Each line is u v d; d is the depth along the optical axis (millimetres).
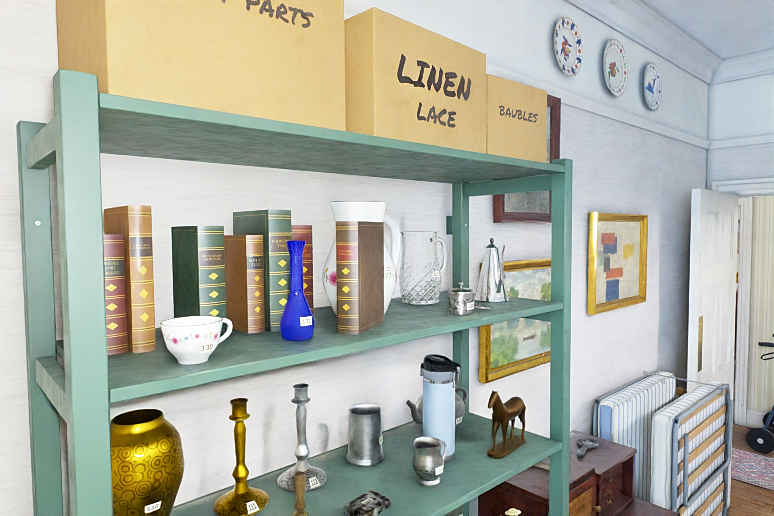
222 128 735
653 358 2860
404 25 978
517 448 1331
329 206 1342
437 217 1625
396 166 1179
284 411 1271
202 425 1131
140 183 1029
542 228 2043
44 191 862
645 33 2581
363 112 950
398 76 970
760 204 4574
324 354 835
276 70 803
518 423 1973
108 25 643
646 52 2662
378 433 1256
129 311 817
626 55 2504
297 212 1277
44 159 740
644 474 2400
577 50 2148
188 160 1055
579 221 2243
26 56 897
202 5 722
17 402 904
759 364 4627
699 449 2190
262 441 1232
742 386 4718
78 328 597
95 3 675
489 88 1195
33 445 865
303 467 1155
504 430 1290
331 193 1345
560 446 1362
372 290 1007
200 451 1130
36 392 864
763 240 4569
